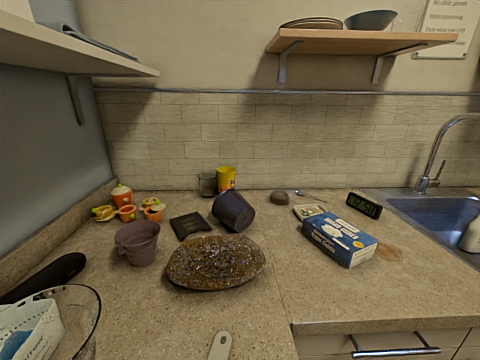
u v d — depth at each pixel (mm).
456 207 917
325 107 844
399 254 567
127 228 536
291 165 929
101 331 374
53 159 595
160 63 762
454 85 845
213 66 774
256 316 402
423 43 613
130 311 409
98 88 773
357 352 441
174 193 912
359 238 547
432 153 866
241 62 774
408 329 415
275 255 559
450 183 1007
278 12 724
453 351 523
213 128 851
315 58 782
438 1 732
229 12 716
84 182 723
